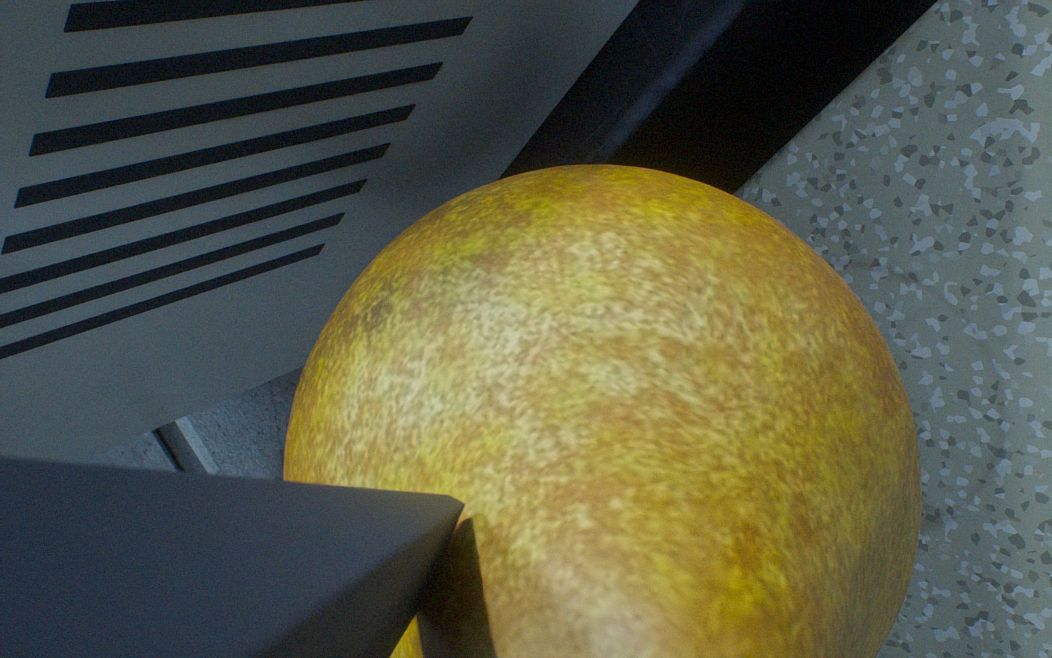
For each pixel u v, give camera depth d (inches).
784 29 14.14
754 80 15.49
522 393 3.31
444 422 3.42
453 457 3.30
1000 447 9.37
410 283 3.89
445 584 3.02
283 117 9.37
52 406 11.65
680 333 3.45
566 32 11.70
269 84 8.75
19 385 10.67
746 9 12.37
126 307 10.64
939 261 9.19
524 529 2.89
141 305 10.82
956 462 9.68
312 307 14.30
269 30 8.08
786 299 3.77
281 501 2.07
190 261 10.65
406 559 2.29
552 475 3.00
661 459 3.00
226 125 8.88
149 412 13.81
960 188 8.88
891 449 3.86
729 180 21.16
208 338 12.85
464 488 3.17
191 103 8.27
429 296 3.78
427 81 10.56
